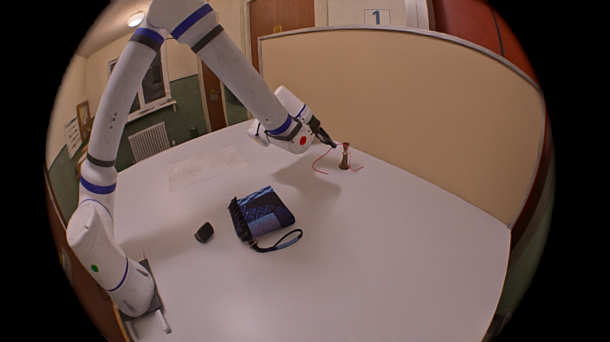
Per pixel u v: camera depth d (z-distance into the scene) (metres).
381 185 0.838
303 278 0.504
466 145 0.635
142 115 2.479
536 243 0.349
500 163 0.513
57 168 0.593
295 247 0.596
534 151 0.319
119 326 0.664
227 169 0.984
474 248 0.489
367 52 0.819
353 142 1.123
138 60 0.326
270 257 0.565
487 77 0.436
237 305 0.429
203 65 2.842
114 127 0.350
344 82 1.000
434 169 0.800
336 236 0.625
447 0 0.512
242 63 0.434
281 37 1.182
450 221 0.621
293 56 1.184
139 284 0.350
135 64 0.324
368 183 0.854
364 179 0.879
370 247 0.578
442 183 0.786
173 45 2.489
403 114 0.827
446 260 0.485
